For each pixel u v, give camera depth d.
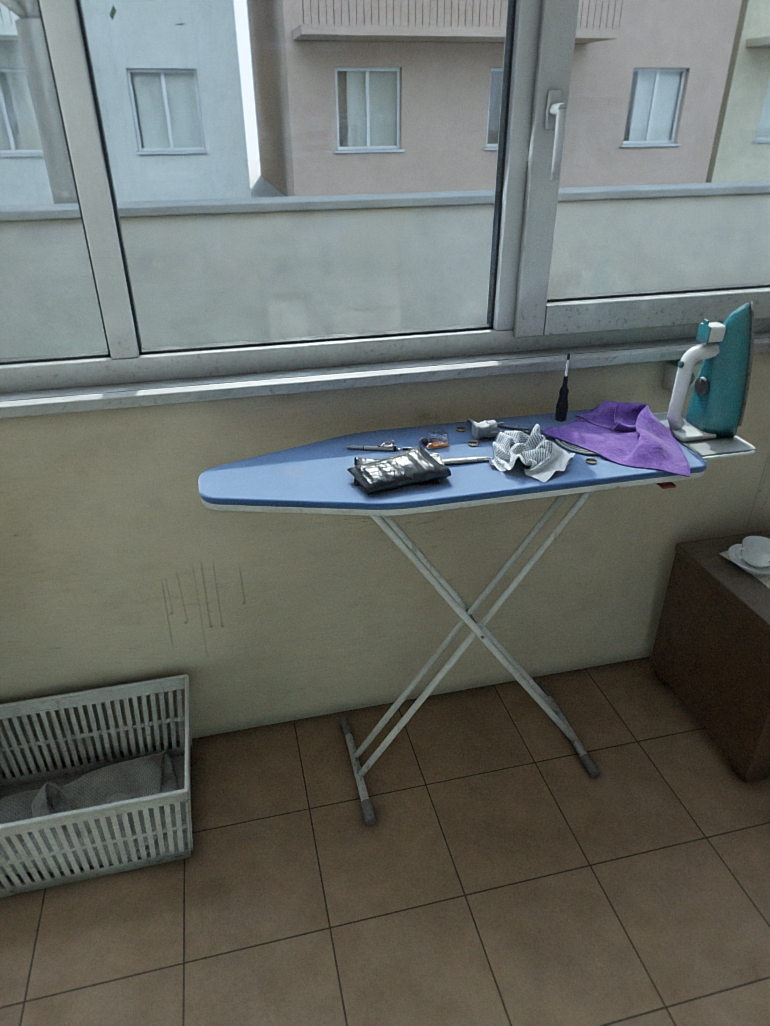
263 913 1.520
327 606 1.837
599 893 1.553
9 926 1.500
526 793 1.781
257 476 1.379
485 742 1.925
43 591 1.628
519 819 1.716
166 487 1.576
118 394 1.434
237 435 1.556
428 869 1.605
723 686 1.815
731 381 1.479
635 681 2.126
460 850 1.645
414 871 1.601
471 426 1.590
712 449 1.487
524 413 1.698
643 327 1.696
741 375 1.477
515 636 2.046
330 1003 1.366
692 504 1.962
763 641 1.653
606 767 1.850
